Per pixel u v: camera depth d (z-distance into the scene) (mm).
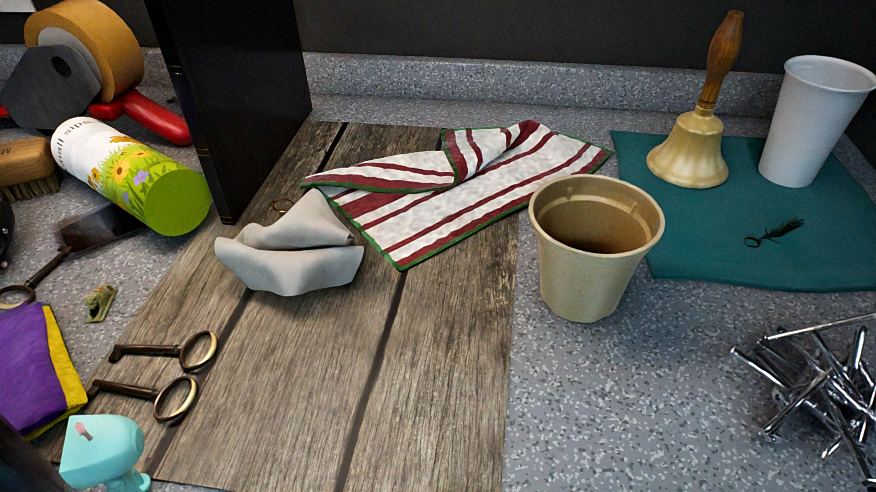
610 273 372
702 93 518
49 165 545
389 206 524
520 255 477
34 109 615
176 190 467
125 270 471
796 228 494
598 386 376
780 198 528
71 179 579
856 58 611
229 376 384
